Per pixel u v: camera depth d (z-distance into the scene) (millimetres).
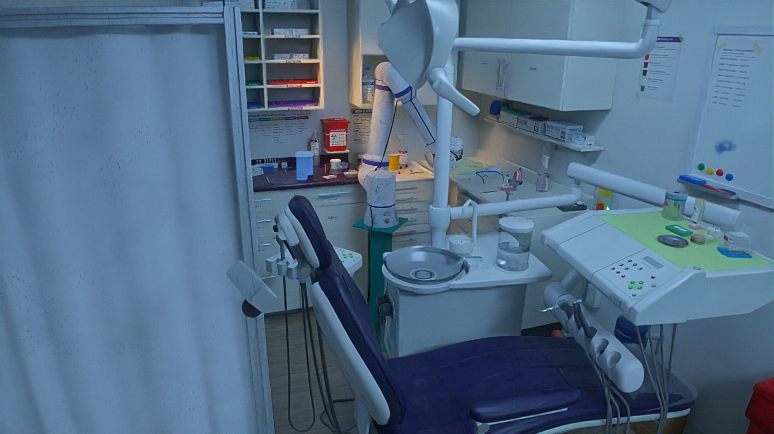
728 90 1902
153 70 913
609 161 2580
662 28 2175
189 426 1161
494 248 2114
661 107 2232
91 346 1035
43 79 858
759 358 1892
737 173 1905
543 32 2478
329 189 3075
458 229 3403
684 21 2065
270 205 2987
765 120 1776
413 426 1542
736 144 1896
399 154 3589
